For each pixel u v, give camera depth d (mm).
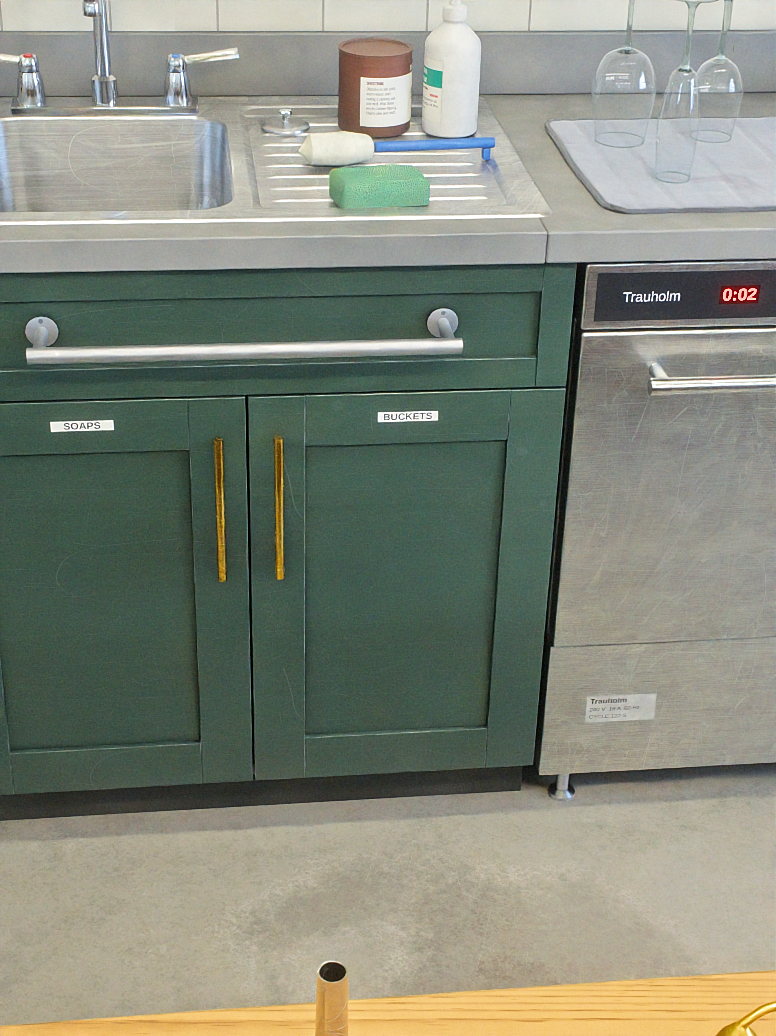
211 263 1904
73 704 2219
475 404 2059
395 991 2115
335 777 2415
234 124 2264
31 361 1874
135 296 1934
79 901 2241
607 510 2160
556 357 2040
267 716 2259
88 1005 2081
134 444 2029
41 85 2269
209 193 2328
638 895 2281
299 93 2400
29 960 2145
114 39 2331
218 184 2309
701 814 2435
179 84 2282
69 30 2329
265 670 2220
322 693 2260
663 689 2332
